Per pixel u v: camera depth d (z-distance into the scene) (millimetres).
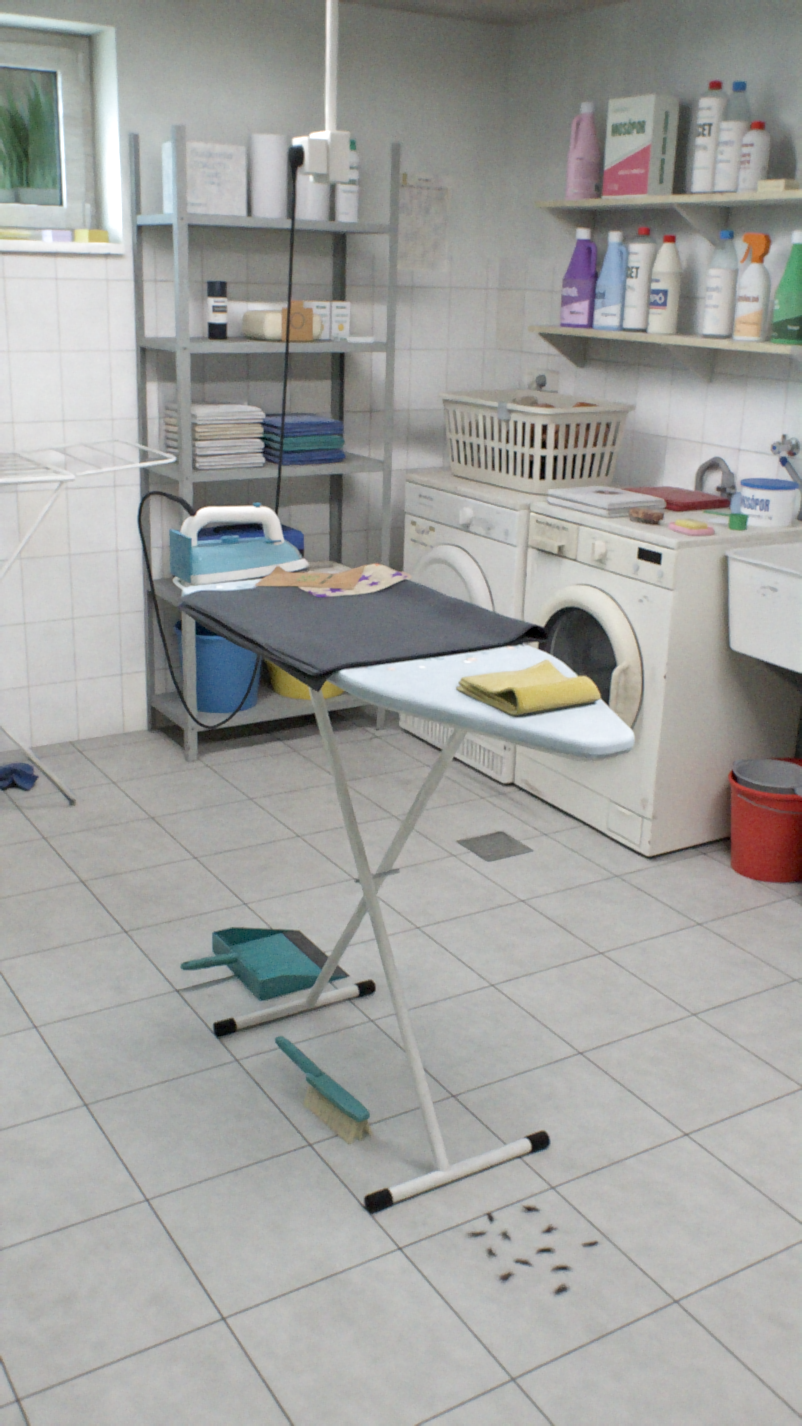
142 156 3876
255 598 2419
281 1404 1808
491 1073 2569
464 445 4103
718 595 3374
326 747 2386
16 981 2845
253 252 4131
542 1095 2505
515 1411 1808
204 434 3898
